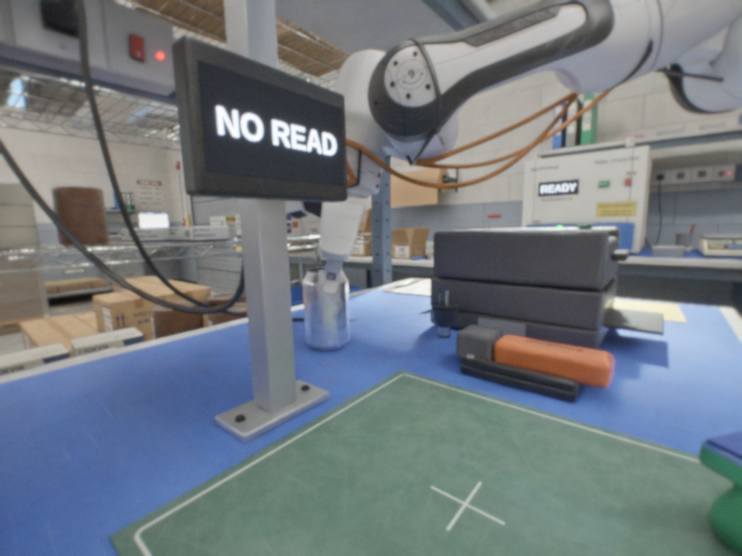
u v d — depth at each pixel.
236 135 0.250
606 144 2.037
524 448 0.273
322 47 1.282
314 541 0.196
